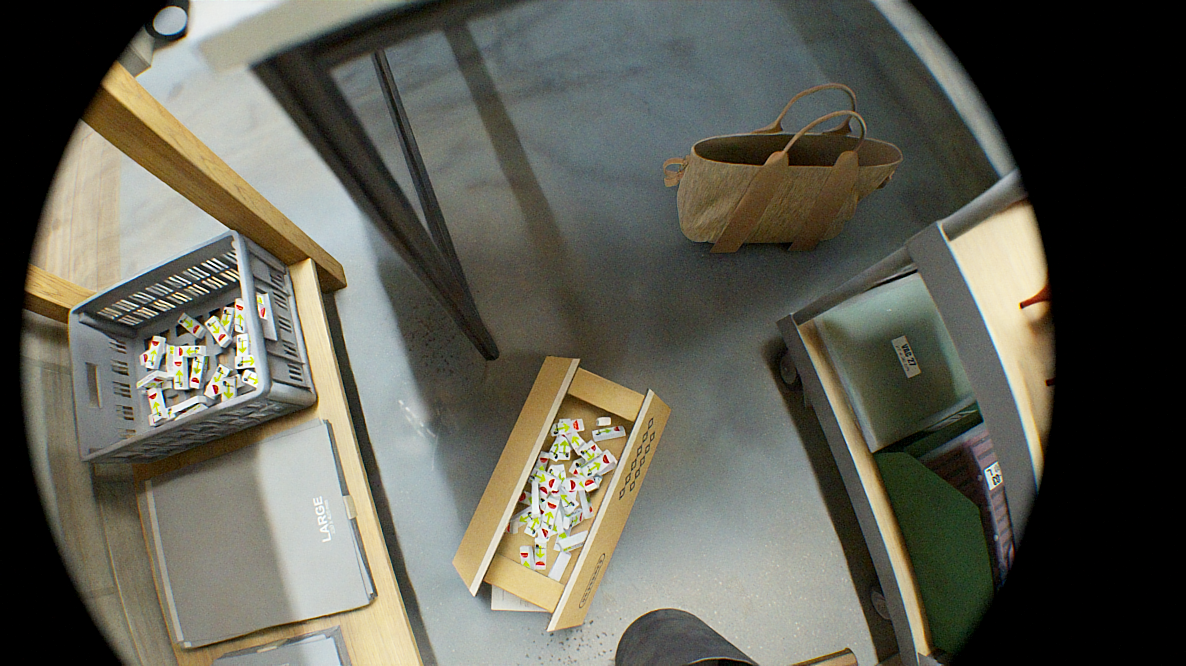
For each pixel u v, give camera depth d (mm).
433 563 916
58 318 715
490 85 1145
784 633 853
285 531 747
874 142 787
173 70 1242
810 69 1118
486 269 1040
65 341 774
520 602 893
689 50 1143
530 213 1064
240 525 752
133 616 721
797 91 1104
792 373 893
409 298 1035
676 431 947
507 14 1196
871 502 749
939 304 476
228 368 822
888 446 758
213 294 855
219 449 813
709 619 868
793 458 923
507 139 1108
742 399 953
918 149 1057
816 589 867
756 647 851
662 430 873
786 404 946
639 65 1138
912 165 1048
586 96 1124
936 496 628
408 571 915
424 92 1151
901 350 710
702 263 1018
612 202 1059
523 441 831
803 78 1112
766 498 910
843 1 1172
